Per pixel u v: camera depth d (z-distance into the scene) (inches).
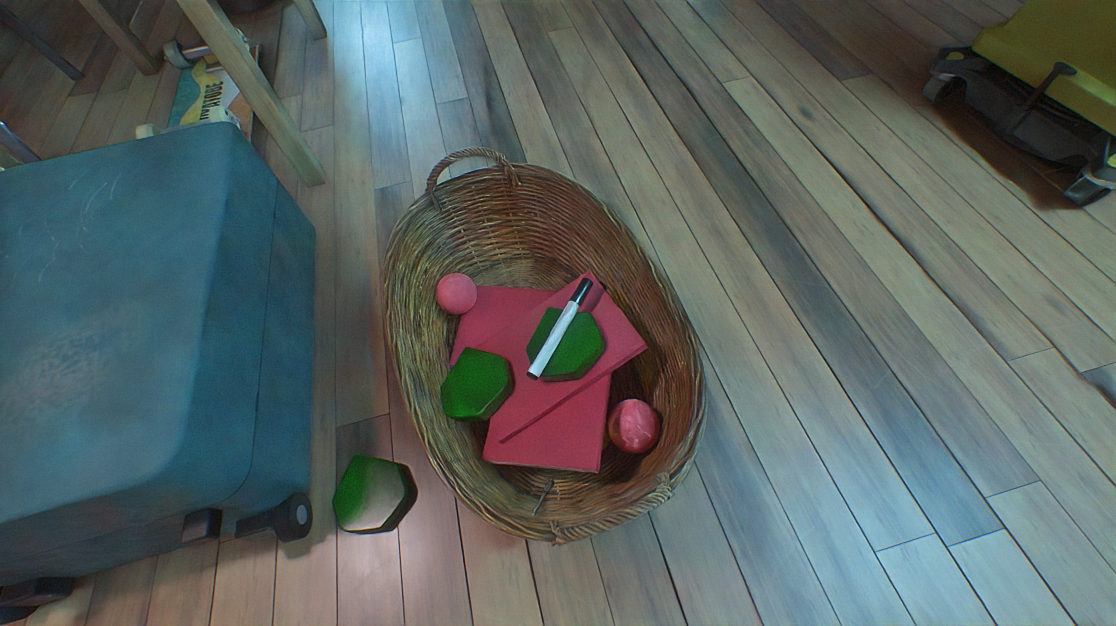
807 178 33.83
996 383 24.90
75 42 53.89
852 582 20.70
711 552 21.72
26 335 19.55
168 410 17.18
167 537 21.12
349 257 33.14
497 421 21.90
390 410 26.70
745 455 23.92
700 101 39.46
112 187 24.32
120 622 22.05
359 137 40.41
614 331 21.91
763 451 23.96
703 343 27.46
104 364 18.48
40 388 18.11
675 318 21.37
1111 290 27.27
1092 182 29.05
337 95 44.07
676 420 20.81
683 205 33.35
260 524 21.58
